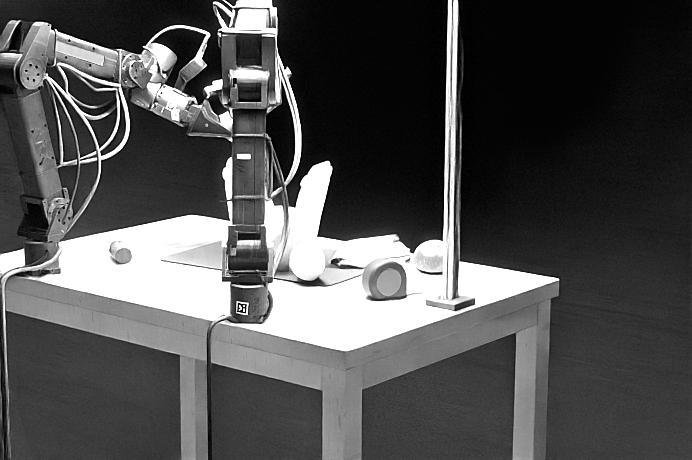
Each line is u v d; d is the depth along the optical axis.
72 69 2.718
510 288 2.690
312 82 3.116
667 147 2.637
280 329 2.418
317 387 2.362
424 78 2.938
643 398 2.741
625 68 2.665
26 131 2.687
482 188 2.892
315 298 2.611
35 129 2.696
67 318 2.705
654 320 2.704
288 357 2.391
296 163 2.629
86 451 3.745
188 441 3.349
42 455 3.857
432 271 2.785
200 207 3.372
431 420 3.054
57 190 2.756
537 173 2.810
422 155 2.969
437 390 3.033
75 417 3.752
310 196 2.780
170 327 2.531
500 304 2.619
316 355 2.340
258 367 2.434
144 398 3.582
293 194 3.194
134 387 3.599
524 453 2.801
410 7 2.934
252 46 2.492
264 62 2.473
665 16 2.603
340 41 3.054
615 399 2.778
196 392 3.319
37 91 2.692
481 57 2.849
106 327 2.644
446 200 2.533
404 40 2.955
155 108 2.915
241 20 2.570
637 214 2.693
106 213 3.569
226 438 3.430
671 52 2.606
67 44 2.732
